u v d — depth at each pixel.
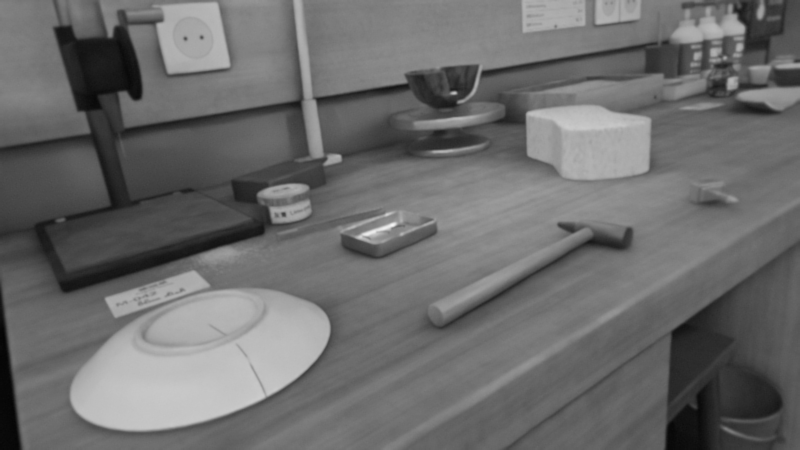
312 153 0.842
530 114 0.739
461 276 0.408
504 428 0.291
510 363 0.296
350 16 0.853
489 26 1.030
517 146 0.835
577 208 0.529
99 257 0.478
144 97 0.701
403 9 0.909
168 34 0.696
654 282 0.368
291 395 0.288
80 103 0.609
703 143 0.730
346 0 0.844
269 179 0.652
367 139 0.940
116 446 0.264
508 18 1.056
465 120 0.773
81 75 0.511
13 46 0.613
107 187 0.648
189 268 0.482
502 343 0.315
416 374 0.295
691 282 0.392
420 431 0.254
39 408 0.302
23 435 0.282
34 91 0.632
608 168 0.609
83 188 0.698
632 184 0.586
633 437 0.412
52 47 0.634
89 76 0.508
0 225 0.654
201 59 0.725
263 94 0.794
